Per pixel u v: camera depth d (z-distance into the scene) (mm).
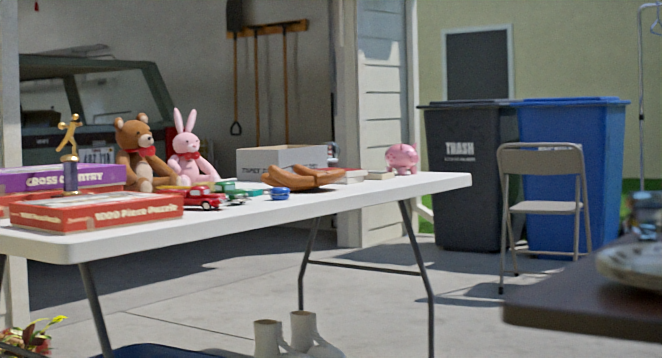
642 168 4914
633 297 988
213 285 4619
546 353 3119
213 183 2287
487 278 4576
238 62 7220
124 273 5020
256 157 2897
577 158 4034
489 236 5301
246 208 2088
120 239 1683
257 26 6986
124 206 1783
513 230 5494
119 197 1901
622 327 902
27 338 2669
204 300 4246
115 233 1692
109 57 8347
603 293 1019
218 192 2196
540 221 5040
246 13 7139
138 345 2488
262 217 2044
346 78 5775
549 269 4750
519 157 4164
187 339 3503
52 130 5159
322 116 6662
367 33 5837
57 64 5350
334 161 3243
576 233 4027
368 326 3643
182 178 2578
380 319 3759
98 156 5423
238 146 7258
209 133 7479
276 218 2087
